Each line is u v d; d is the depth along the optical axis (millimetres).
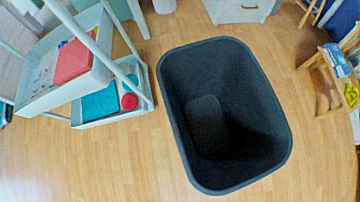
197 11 900
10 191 522
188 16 887
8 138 737
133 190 568
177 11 917
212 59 417
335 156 477
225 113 621
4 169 613
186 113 662
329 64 417
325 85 630
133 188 571
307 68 682
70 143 669
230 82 479
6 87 586
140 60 598
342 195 357
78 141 669
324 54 436
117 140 655
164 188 564
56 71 249
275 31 794
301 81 660
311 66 684
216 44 355
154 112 685
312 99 616
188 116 656
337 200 359
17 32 647
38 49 352
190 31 835
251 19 805
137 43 844
